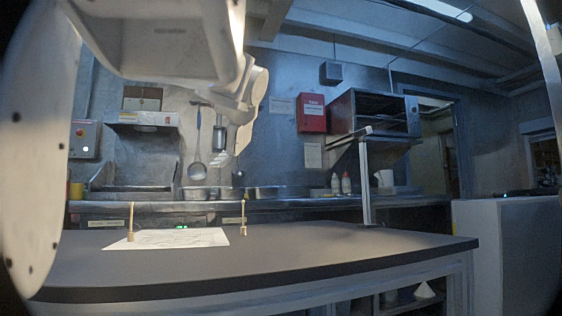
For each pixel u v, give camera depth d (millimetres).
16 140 136
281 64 2188
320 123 2137
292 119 2143
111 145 1686
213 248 606
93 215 1081
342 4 2043
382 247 572
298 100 2182
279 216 1354
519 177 3072
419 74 2707
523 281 1113
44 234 178
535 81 2904
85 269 389
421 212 1949
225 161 625
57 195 206
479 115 2951
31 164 158
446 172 4532
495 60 2845
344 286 473
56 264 401
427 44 2510
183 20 216
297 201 1372
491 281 1191
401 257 505
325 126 2148
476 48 2620
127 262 453
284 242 673
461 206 1504
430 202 1697
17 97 133
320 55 2331
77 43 226
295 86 2200
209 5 156
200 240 723
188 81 239
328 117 2167
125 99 1739
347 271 456
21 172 144
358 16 2191
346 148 1934
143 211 1132
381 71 2533
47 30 160
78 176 1590
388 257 493
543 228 1140
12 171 132
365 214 949
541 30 605
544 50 606
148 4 159
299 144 2131
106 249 562
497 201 1185
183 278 370
